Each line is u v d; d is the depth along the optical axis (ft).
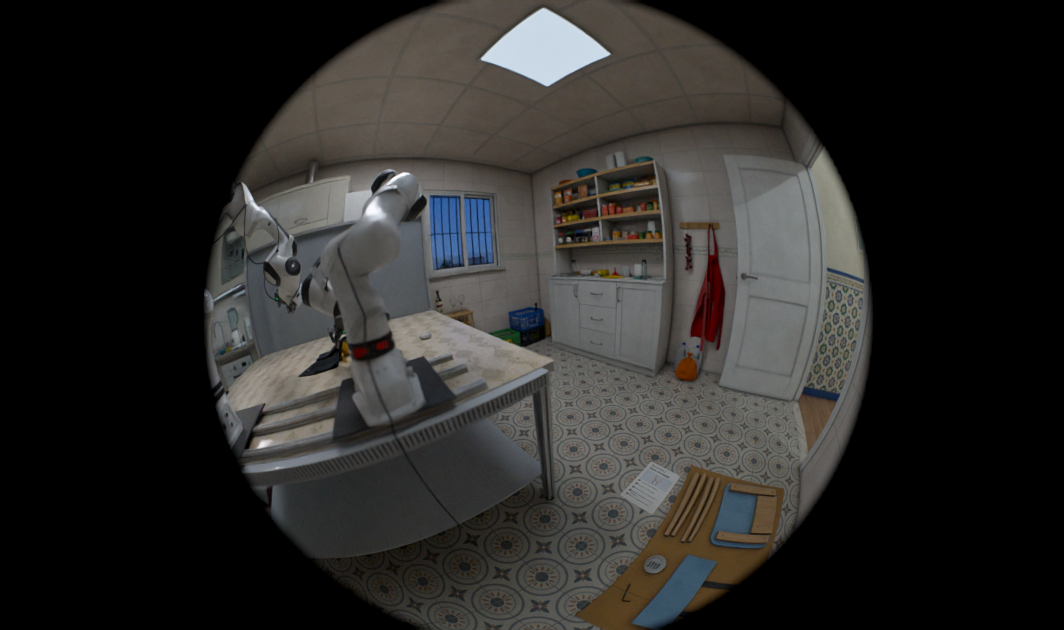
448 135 4.884
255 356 1.894
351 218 3.542
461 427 1.340
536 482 3.027
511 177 8.735
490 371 1.880
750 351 3.878
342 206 3.866
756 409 3.233
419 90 2.386
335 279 1.024
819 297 1.938
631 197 6.099
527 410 5.134
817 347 2.241
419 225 4.527
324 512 0.945
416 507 1.754
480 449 3.006
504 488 2.272
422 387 1.453
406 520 1.501
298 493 0.894
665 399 4.809
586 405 5.134
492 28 0.998
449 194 7.133
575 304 7.657
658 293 5.302
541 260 10.381
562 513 2.364
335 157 3.323
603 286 6.618
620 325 6.458
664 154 4.818
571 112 4.313
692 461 2.742
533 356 2.147
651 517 1.948
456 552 1.570
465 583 1.054
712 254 4.820
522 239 9.802
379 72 1.188
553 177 8.491
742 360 4.089
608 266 7.769
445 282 7.724
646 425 4.064
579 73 2.543
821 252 1.612
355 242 0.921
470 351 2.361
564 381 6.383
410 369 1.354
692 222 4.987
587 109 4.096
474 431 3.433
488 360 2.110
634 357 6.312
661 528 1.679
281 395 1.030
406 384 1.203
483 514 2.345
